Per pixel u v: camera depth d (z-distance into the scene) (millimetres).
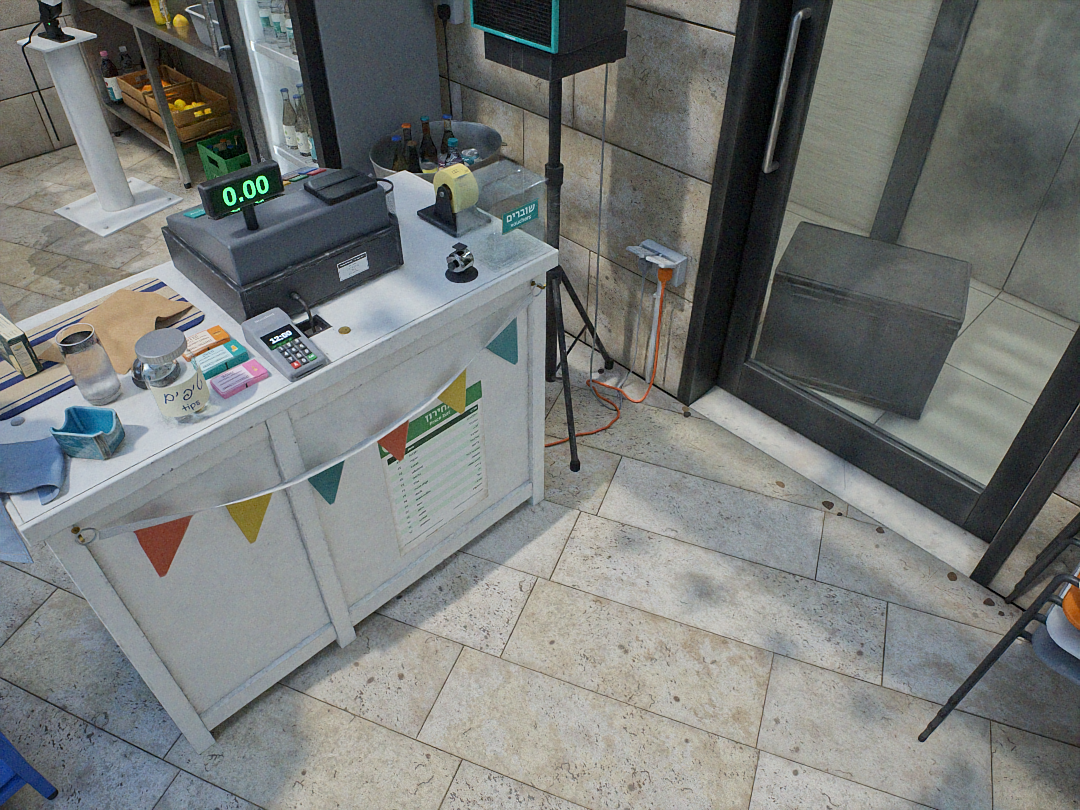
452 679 1860
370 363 1469
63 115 4086
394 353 1537
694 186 2149
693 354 2471
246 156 3525
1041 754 1723
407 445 1733
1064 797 1649
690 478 2368
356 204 1505
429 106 2666
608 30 1737
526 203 1601
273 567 1609
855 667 1893
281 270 1451
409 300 1563
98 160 3414
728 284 2371
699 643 1942
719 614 2006
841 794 1661
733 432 2519
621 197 2374
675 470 2396
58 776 1657
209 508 1338
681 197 2202
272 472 1474
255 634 1672
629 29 2050
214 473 1372
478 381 1807
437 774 1688
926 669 1888
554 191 2055
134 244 3381
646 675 1875
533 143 2545
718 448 2466
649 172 2244
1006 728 1772
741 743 1751
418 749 1729
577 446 2466
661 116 2115
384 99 2521
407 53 2495
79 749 1705
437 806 1636
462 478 1959
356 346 1447
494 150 2542
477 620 1985
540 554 2145
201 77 4269
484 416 1895
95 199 3678
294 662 1803
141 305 1521
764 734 1764
